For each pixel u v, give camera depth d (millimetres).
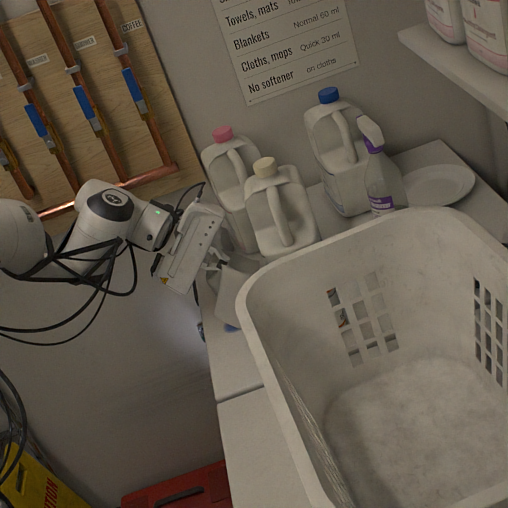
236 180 1742
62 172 1834
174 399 2274
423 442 1153
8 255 1157
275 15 1752
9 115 1743
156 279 1534
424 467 1113
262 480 1196
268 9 1742
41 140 1785
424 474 1103
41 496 2063
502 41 1117
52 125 1725
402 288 1255
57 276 1335
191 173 1896
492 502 721
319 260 1207
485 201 1660
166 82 1769
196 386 2264
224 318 1523
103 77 1737
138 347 2155
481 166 2058
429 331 1283
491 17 1113
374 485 1114
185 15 1719
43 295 2016
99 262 1387
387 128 1950
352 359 1366
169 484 2360
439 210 1182
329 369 1276
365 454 1168
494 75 1170
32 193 1807
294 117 1890
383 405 1243
